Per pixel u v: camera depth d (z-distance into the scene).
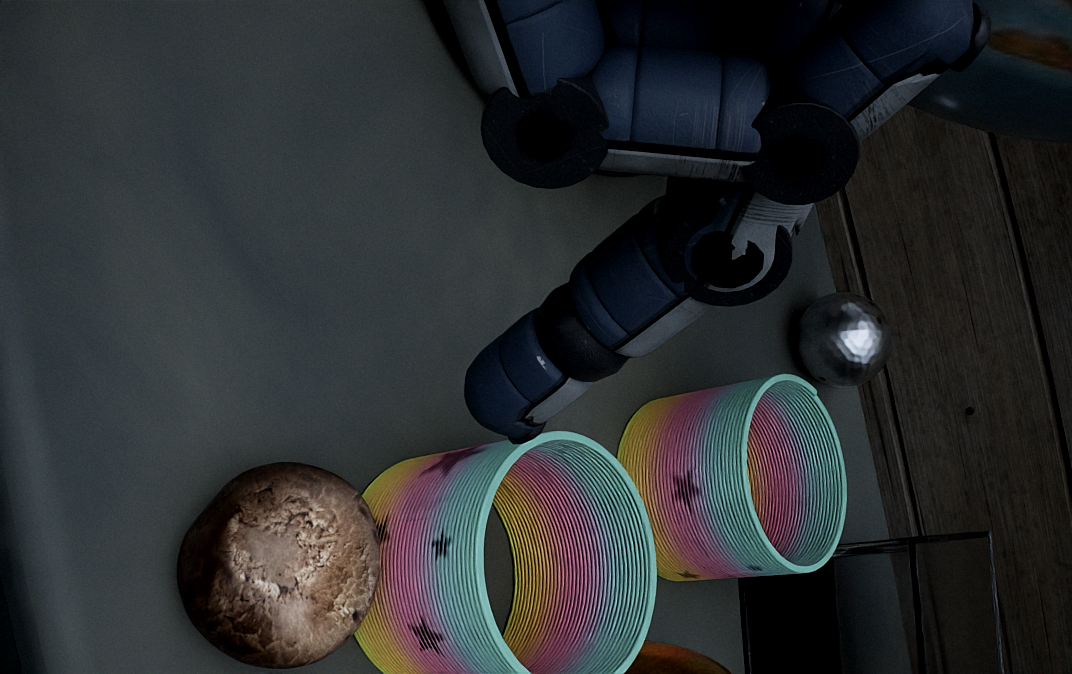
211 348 0.271
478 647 0.252
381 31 0.336
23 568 0.230
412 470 0.289
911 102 0.294
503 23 0.132
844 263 0.783
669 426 0.364
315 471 0.254
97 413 0.245
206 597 0.236
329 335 0.298
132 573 0.243
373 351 0.308
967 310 0.722
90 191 0.255
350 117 0.319
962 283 0.722
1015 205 0.689
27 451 0.232
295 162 0.301
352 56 0.325
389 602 0.269
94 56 0.262
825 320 0.455
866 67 0.131
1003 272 0.701
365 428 0.301
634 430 0.376
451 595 0.253
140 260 0.261
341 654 0.279
